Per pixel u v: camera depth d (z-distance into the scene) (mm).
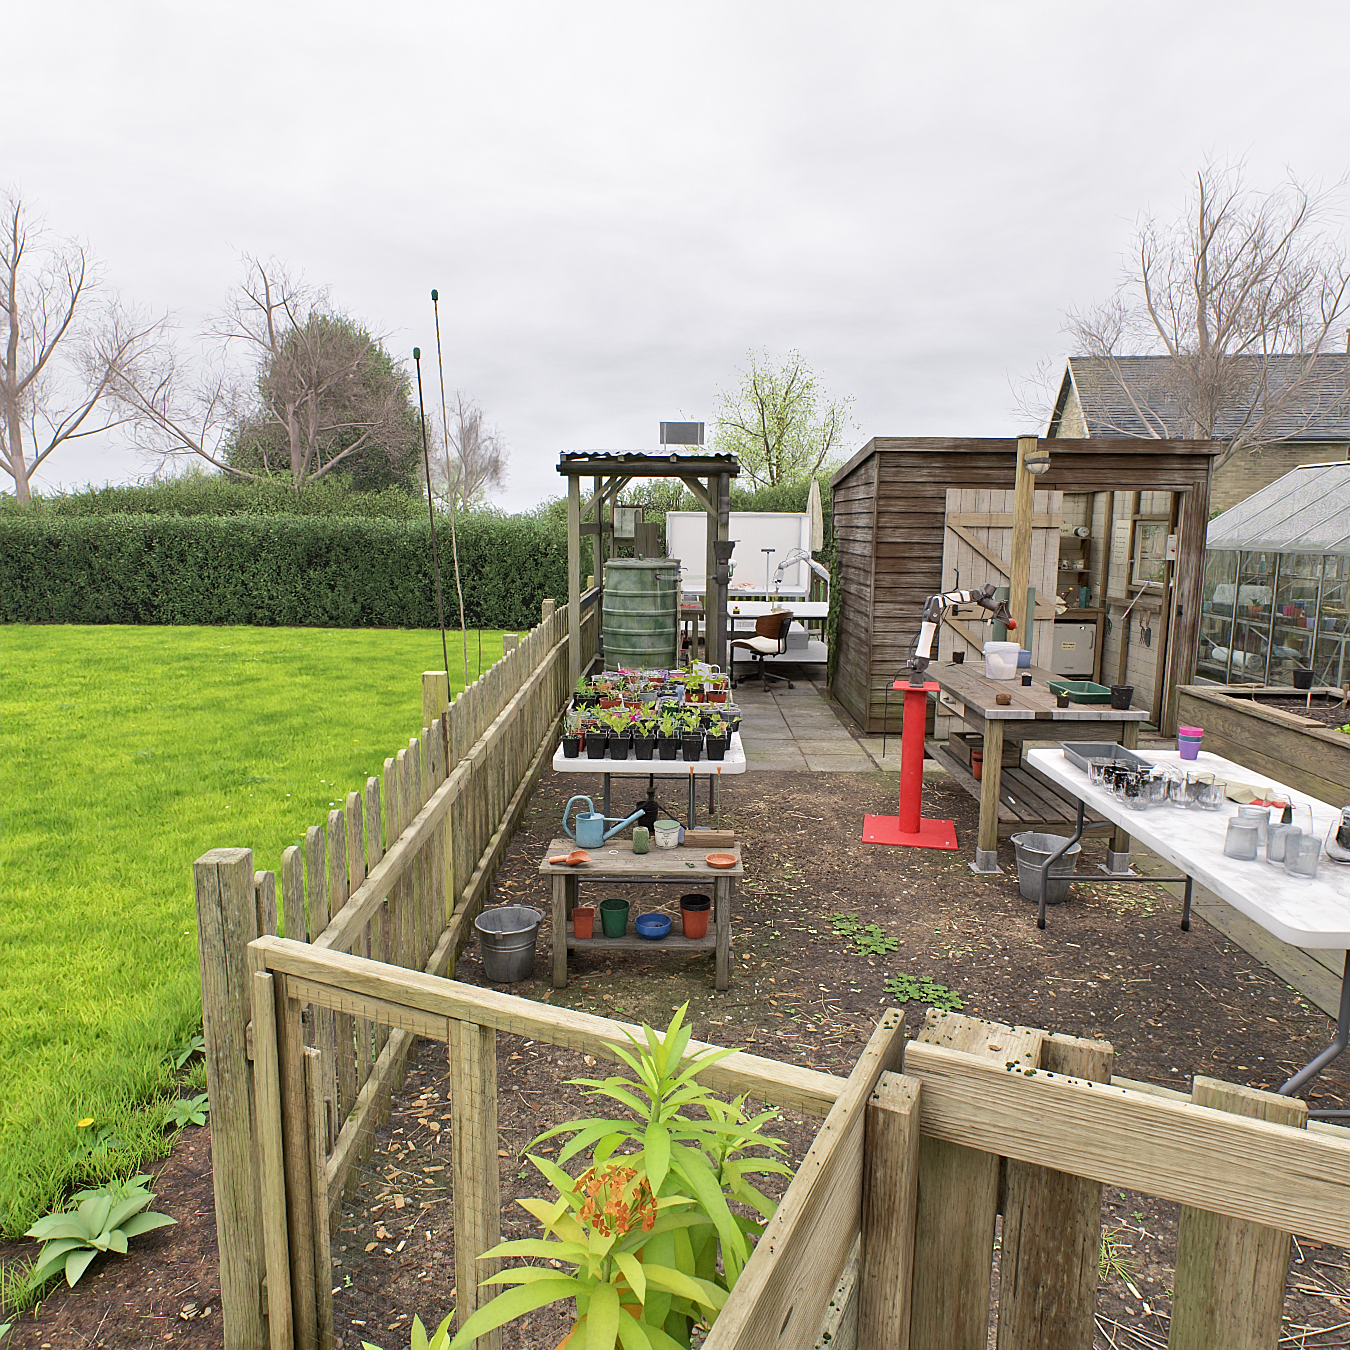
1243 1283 1065
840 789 6173
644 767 3799
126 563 15159
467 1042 1481
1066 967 3719
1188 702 6313
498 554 14871
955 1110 1066
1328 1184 916
